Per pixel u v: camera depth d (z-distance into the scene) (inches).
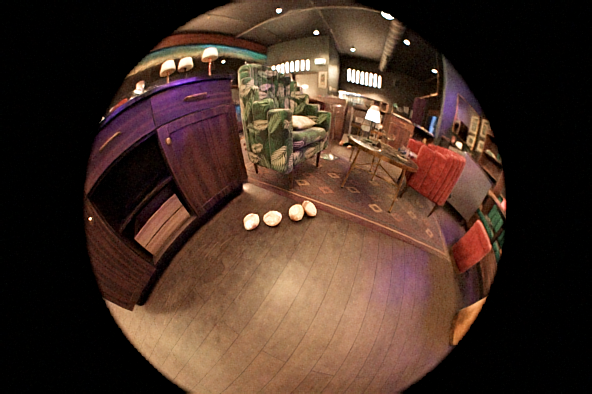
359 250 23.29
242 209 31.94
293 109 38.06
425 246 20.71
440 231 23.11
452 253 14.16
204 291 15.68
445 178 16.20
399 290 15.03
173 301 11.44
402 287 15.28
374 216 30.05
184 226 21.55
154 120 6.57
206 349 6.70
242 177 34.37
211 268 19.53
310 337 11.76
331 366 6.83
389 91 88.37
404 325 8.82
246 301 16.01
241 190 38.16
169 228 18.13
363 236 25.80
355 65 83.14
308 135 28.54
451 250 15.34
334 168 49.52
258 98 20.43
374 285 17.28
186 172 17.93
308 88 103.86
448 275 11.10
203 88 11.34
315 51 58.02
